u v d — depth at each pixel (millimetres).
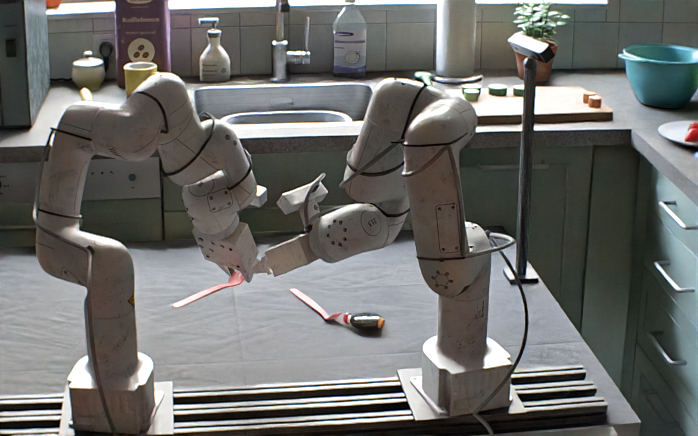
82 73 3266
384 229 2065
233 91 3320
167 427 1971
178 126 1980
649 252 3008
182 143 2002
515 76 3456
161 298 2537
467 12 3323
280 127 2959
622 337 3212
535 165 2987
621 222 3105
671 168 2727
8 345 2320
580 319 3180
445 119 1854
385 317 2461
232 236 2187
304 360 2283
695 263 2712
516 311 2490
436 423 2028
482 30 3491
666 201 2818
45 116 3058
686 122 2973
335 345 2343
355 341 2359
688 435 2771
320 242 2069
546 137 2965
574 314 3173
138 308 2489
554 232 3092
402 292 2576
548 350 2326
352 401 2081
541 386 2125
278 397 2107
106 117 1913
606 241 3117
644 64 3100
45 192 1958
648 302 3025
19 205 2910
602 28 3528
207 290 2252
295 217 3001
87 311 1937
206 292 2243
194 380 2204
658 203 2934
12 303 2502
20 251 2769
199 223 2126
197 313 2470
